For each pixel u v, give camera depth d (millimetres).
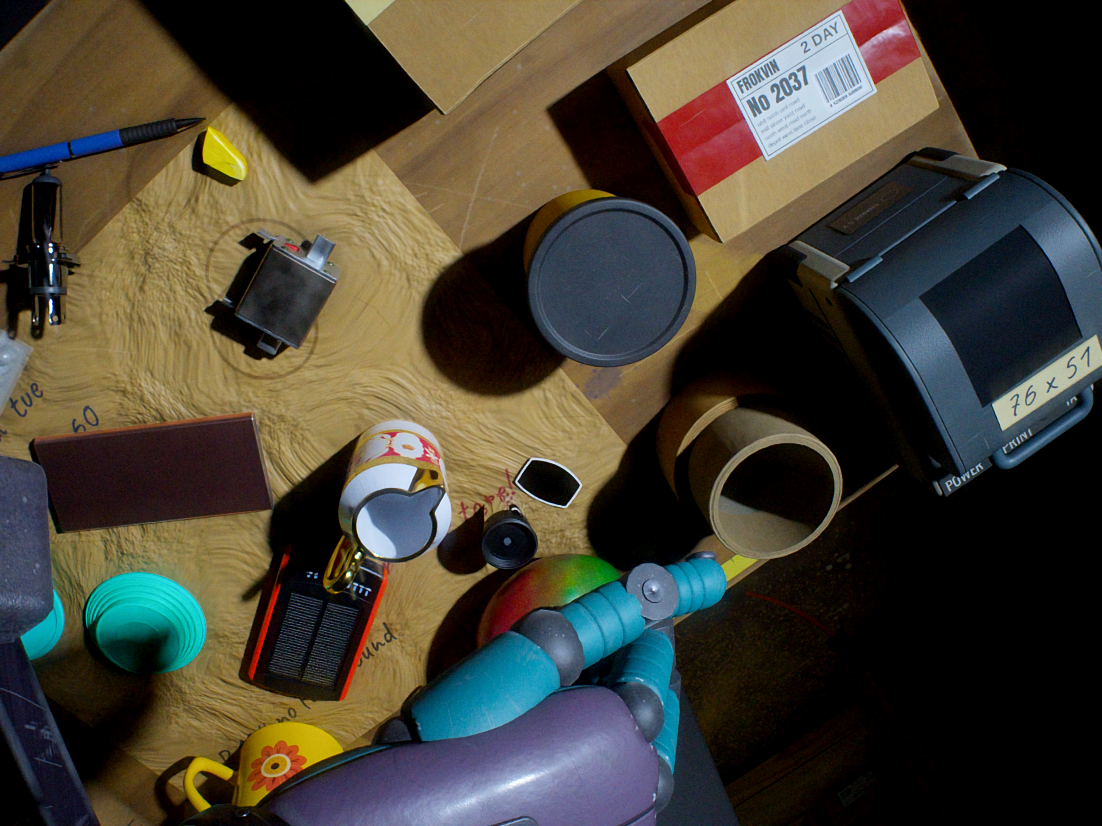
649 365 576
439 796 181
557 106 505
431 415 570
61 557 578
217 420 544
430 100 400
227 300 512
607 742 201
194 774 627
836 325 505
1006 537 1681
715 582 248
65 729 636
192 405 548
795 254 525
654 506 617
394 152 504
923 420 461
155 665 596
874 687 1738
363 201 512
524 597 565
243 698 641
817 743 1736
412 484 495
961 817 1415
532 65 494
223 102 481
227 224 507
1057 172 1462
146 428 541
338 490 583
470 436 579
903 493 1685
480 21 386
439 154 508
